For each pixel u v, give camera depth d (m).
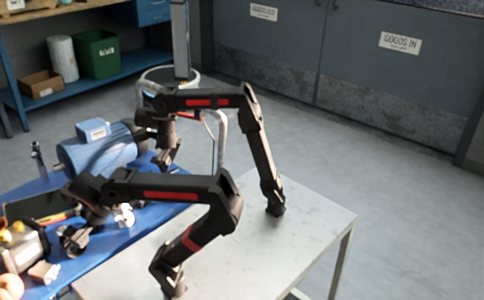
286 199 1.379
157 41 4.503
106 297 1.026
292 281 1.088
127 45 4.279
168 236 1.214
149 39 4.393
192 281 1.077
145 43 4.459
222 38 4.030
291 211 1.328
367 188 2.665
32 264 1.106
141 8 3.558
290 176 2.752
